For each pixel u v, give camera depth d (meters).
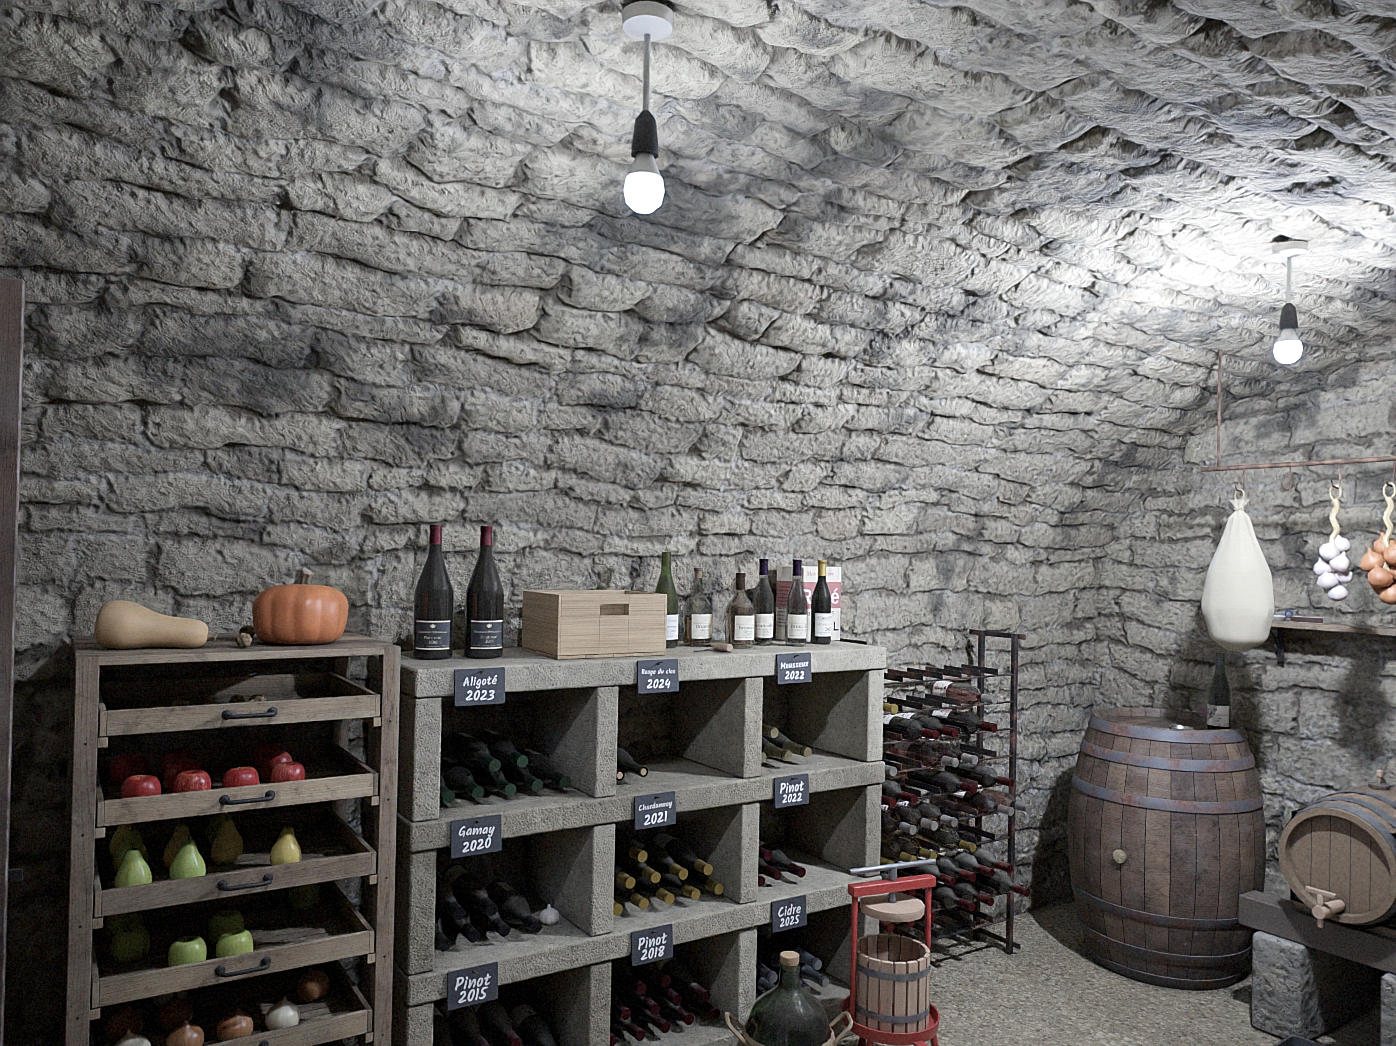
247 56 1.596
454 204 2.046
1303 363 3.690
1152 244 2.580
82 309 2.087
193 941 2.144
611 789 2.707
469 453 2.751
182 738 2.525
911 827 3.409
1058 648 4.433
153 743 2.486
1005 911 4.248
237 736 2.594
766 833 3.539
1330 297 3.082
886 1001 2.853
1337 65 1.465
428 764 2.431
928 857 3.467
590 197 2.091
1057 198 2.292
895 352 3.008
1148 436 4.032
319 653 2.215
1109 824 3.652
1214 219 2.396
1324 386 3.769
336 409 2.489
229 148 1.806
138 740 2.481
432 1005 2.439
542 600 2.780
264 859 2.348
